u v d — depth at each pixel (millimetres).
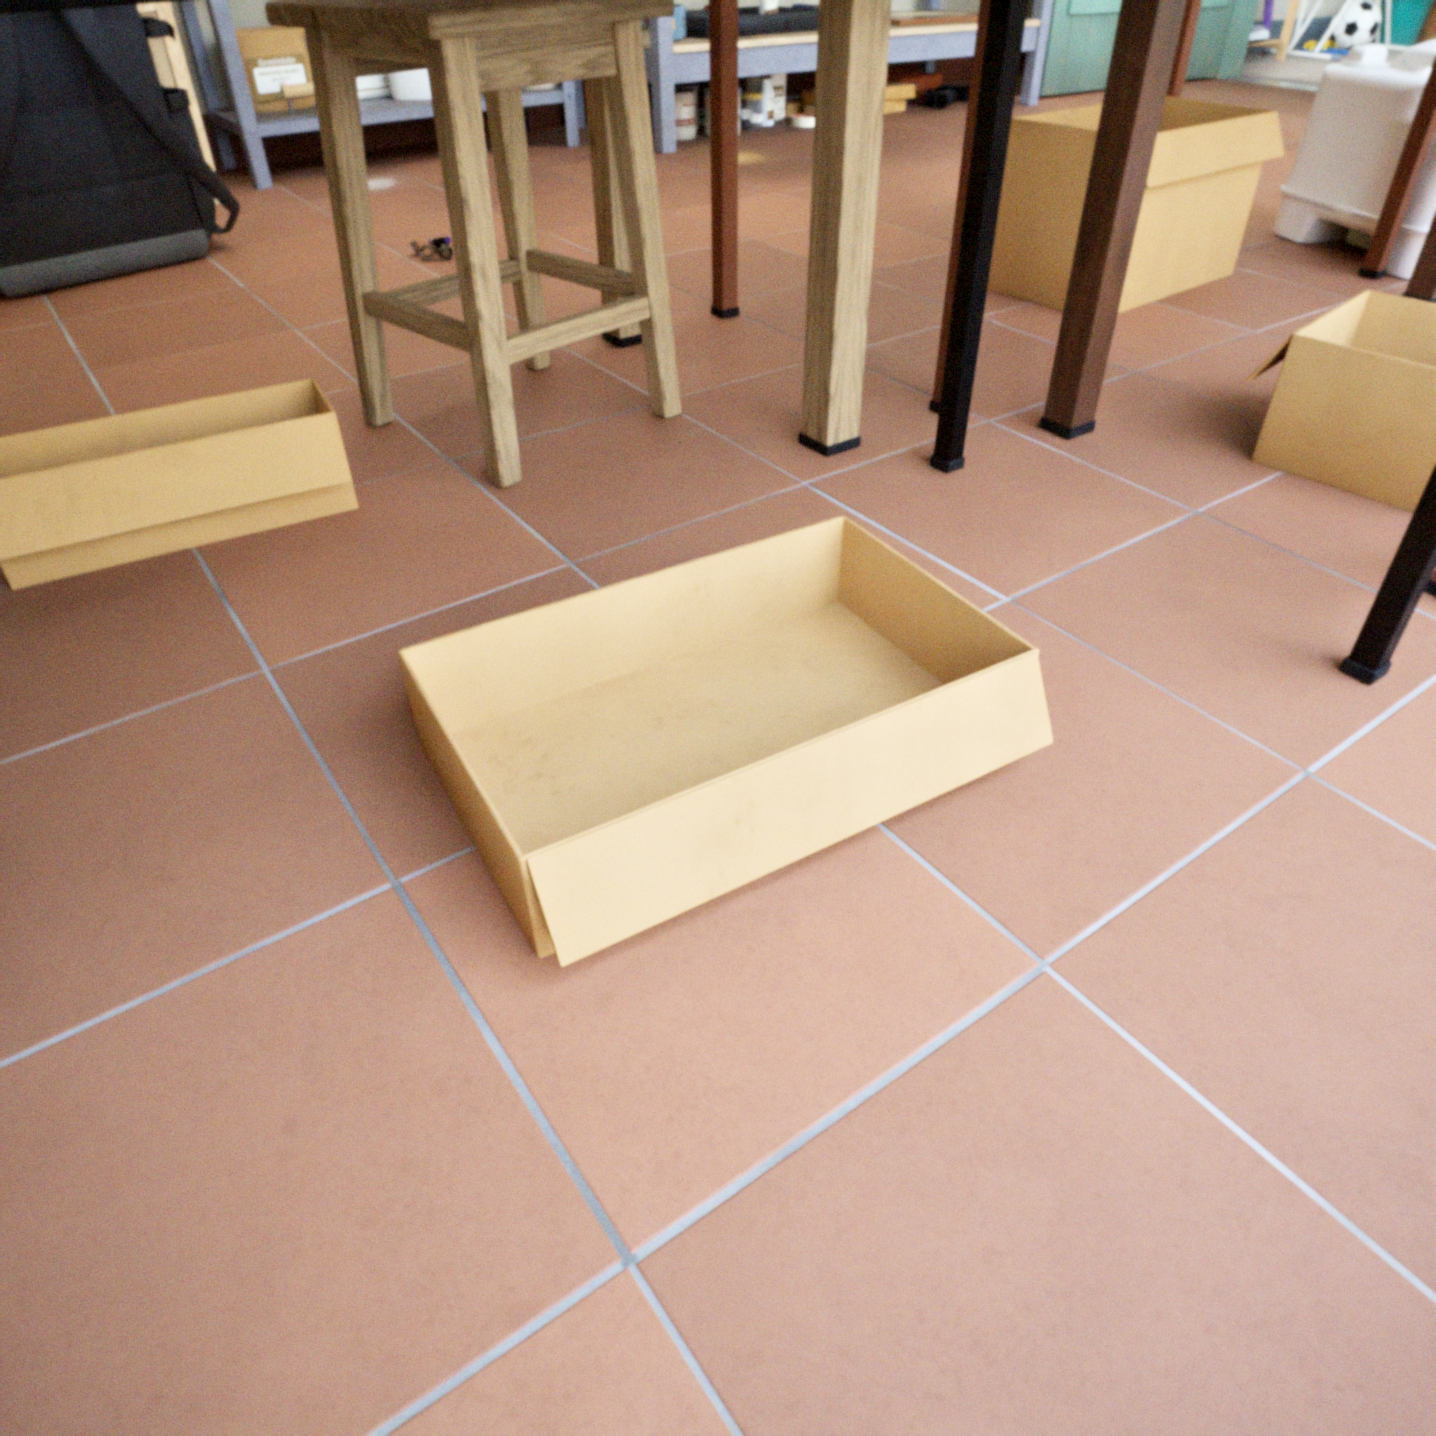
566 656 812
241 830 718
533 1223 502
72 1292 474
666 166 2559
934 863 689
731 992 609
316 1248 492
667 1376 448
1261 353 1471
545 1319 467
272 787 753
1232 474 1156
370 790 750
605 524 1068
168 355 1496
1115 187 1060
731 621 885
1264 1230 495
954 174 2467
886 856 695
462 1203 510
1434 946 630
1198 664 867
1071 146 1501
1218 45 3844
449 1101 554
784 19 2796
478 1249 492
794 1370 449
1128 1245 490
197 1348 456
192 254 1891
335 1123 544
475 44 921
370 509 1099
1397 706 822
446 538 1048
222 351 1504
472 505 1105
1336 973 615
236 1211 506
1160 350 1481
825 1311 469
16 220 1665
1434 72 1586
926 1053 576
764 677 849
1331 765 765
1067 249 1574
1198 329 1556
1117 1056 572
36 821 726
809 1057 574
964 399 1110
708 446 1220
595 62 1021
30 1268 483
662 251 1170
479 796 620
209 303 1694
